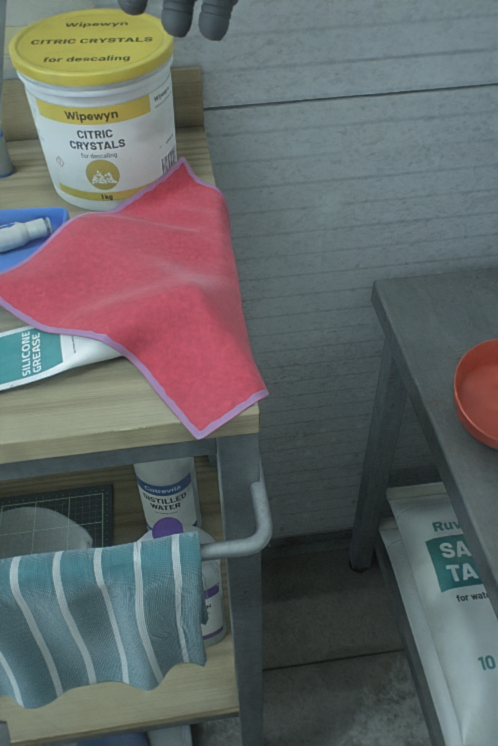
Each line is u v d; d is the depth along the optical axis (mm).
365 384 1076
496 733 915
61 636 537
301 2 665
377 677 1221
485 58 730
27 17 640
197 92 700
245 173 786
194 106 710
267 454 1169
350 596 1323
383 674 1225
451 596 1000
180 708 869
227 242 588
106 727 856
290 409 1094
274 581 1346
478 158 815
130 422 458
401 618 1179
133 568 479
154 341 483
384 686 1211
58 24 597
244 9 662
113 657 582
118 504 1071
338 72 718
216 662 906
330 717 1178
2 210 589
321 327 975
